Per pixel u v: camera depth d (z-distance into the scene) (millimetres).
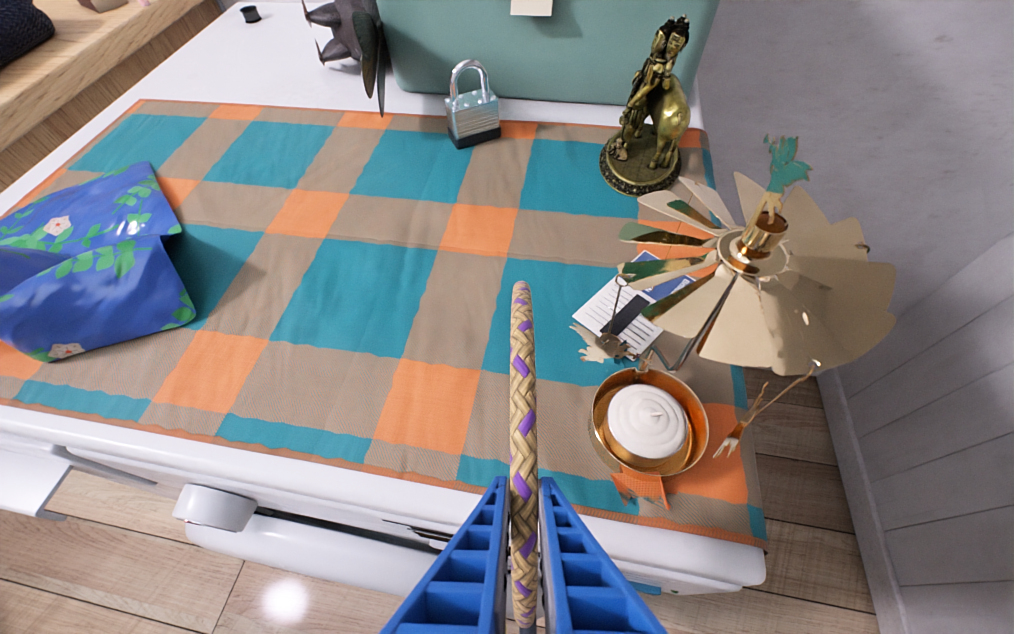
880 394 914
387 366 251
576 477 210
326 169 360
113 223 326
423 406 235
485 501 124
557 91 389
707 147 350
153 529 1006
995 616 638
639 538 194
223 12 610
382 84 364
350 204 333
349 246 307
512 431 138
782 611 852
